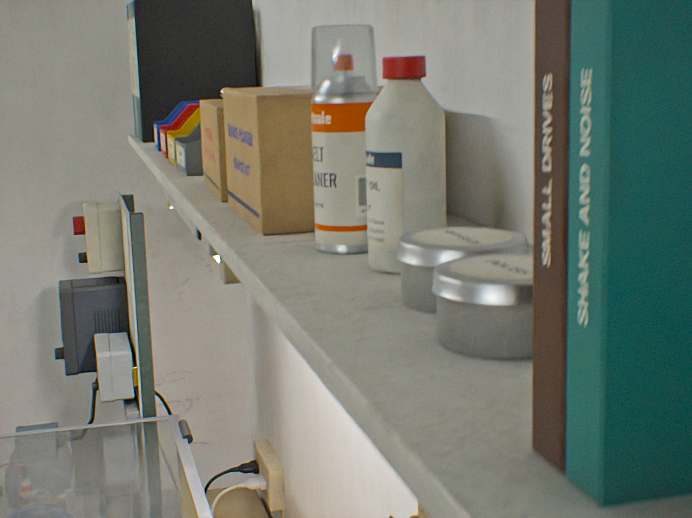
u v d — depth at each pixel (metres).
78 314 2.076
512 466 0.404
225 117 1.072
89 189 2.239
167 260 2.308
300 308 0.659
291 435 1.948
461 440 0.432
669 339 0.360
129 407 1.978
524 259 0.586
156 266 2.304
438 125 0.736
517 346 0.536
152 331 2.327
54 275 2.252
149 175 2.266
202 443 2.401
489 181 0.939
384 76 0.741
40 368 2.279
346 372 0.527
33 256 2.234
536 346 0.405
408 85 0.734
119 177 2.250
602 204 0.347
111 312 2.096
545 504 0.370
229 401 2.400
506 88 0.888
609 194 0.345
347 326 0.614
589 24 0.346
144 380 1.943
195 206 1.109
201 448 2.403
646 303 0.356
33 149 2.196
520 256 0.594
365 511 1.459
